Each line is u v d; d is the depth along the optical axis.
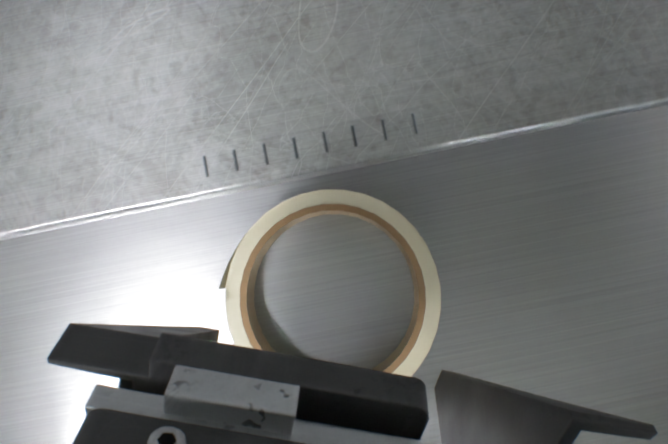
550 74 0.199
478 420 0.163
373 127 0.200
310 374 0.104
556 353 0.257
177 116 0.203
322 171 0.200
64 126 0.205
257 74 0.203
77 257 0.271
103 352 0.105
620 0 0.200
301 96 0.202
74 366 0.102
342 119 0.200
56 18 0.209
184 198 0.201
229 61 0.204
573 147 0.266
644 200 0.262
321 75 0.202
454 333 0.259
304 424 0.100
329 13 0.204
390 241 0.265
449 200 0.266
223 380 0.099
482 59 0.200
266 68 0.203
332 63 0.203
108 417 0.094
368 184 0.268
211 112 0.203
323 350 0.261
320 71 0.202
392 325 0.261
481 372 0.257
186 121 0.203
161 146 0.202
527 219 0.263
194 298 0.266
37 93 0.206
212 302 0.266
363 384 0.104
